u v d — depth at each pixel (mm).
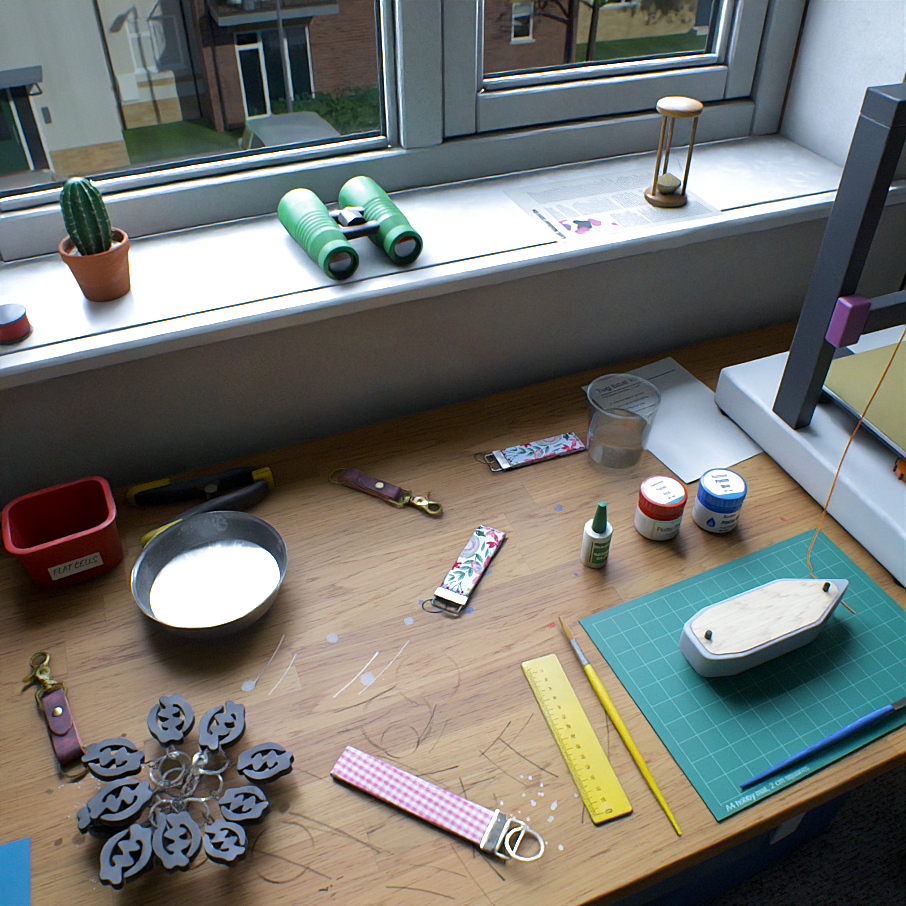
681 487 860
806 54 1176
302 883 610
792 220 1067
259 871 616
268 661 762
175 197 988
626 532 885
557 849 629
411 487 940
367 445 996
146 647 773
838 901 1315
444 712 721
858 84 1105
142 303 883
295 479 951
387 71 1009
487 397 1067
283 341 931
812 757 682
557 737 699
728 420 1029
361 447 993
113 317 862
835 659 756
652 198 1060
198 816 649
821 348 846
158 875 613
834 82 1143
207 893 603
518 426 1022
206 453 985
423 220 1031
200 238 999
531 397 1067
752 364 1016
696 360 1130
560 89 1104
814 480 900
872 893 1322
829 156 1188
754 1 1130
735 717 712
